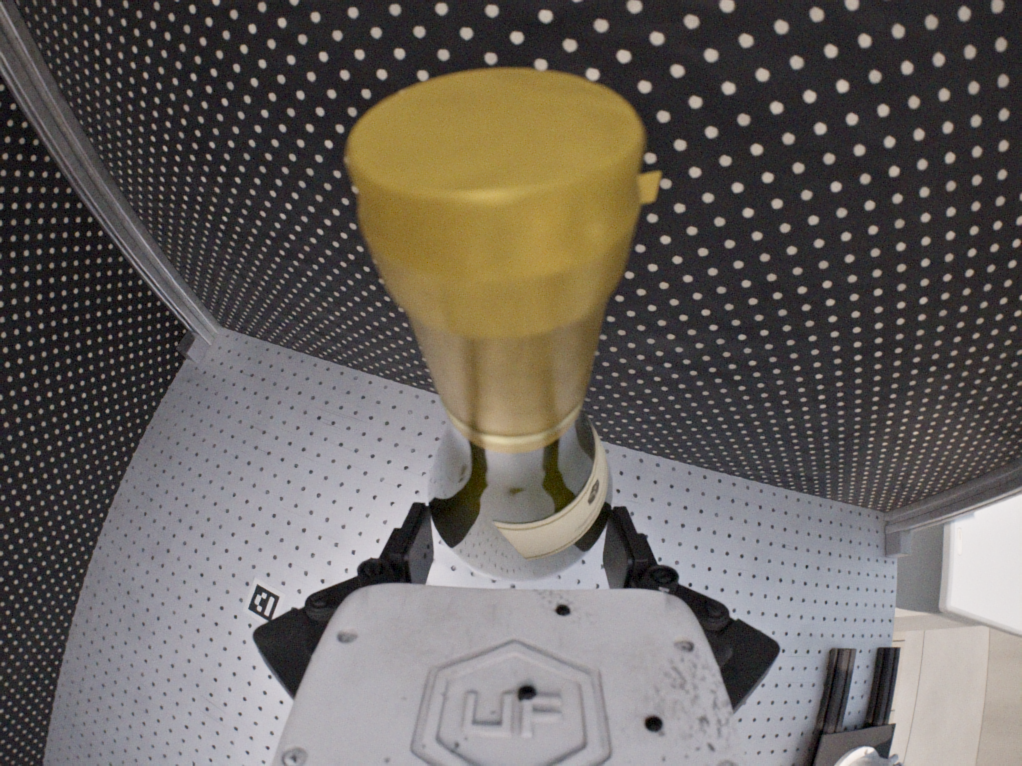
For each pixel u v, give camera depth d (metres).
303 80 0.192
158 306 0.481
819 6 0.088
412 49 0.167
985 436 0.240
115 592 0.372
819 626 0.398
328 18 0.154
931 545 0.552
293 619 0.105
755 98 0.140
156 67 0.179
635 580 0.126
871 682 0.340
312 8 0.148
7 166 0.177
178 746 0.281
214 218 0.339
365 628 0.084
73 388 0.350
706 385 0.352
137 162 0.278
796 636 0.395
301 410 0.536
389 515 0.474
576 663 0.075
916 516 0.399
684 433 0.446
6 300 0.226
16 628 0.223
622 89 0.162
